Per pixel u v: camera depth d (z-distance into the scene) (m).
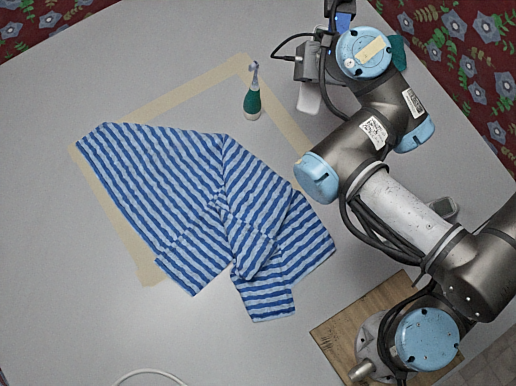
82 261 0.930
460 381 1.635
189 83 1.052
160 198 0.968
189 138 0.990
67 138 1.005
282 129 1.027
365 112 0.626
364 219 0.573
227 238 0.931
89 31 1.086
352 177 0.587
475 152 1.029
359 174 0.584
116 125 1.000
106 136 1.000
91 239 0.944
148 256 0.938
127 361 0.878
